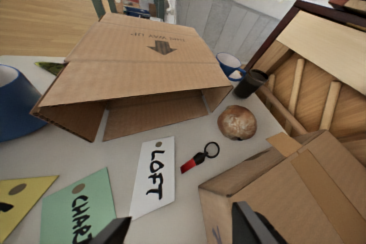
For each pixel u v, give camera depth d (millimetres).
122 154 183
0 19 1061
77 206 135
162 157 196
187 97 308
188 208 164
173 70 172
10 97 128
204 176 197
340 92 306
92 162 166
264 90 457
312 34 304
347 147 260
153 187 167
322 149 182
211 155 225
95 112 181
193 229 151
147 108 249
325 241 102
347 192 142
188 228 151
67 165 157
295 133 413
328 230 108
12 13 1165
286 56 395
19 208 123
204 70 199
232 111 274
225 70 344
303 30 322
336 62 268
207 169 205
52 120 107
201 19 1116
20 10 1236
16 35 989
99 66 134
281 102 452
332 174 154
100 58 143
